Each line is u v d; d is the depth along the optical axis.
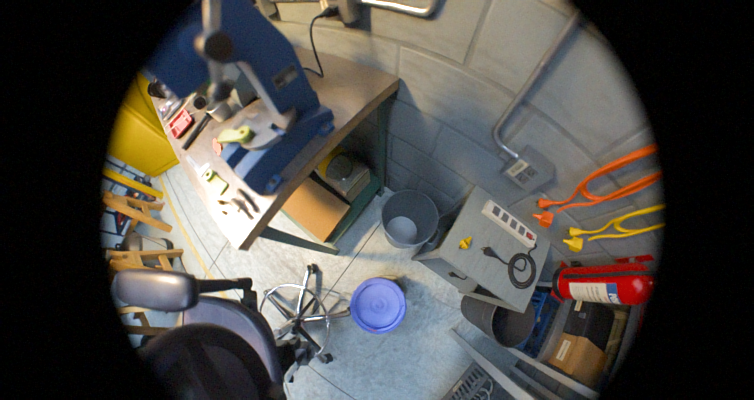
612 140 0.220
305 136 0.373
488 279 0.566
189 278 0.250
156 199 1.333
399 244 0.867
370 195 1.130
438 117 0.531
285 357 0.469
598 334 0.462
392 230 1.243
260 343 0.389
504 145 0.437
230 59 0.170
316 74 0.483
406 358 0.994
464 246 0.580
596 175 0.266
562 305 0.633
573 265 0.565
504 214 0.603
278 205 0.379
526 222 0.626
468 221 0.628
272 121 0.309
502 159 0.498
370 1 0.290
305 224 0.999
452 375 0.946
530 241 0.573
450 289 1.127
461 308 1.068
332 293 1.121
